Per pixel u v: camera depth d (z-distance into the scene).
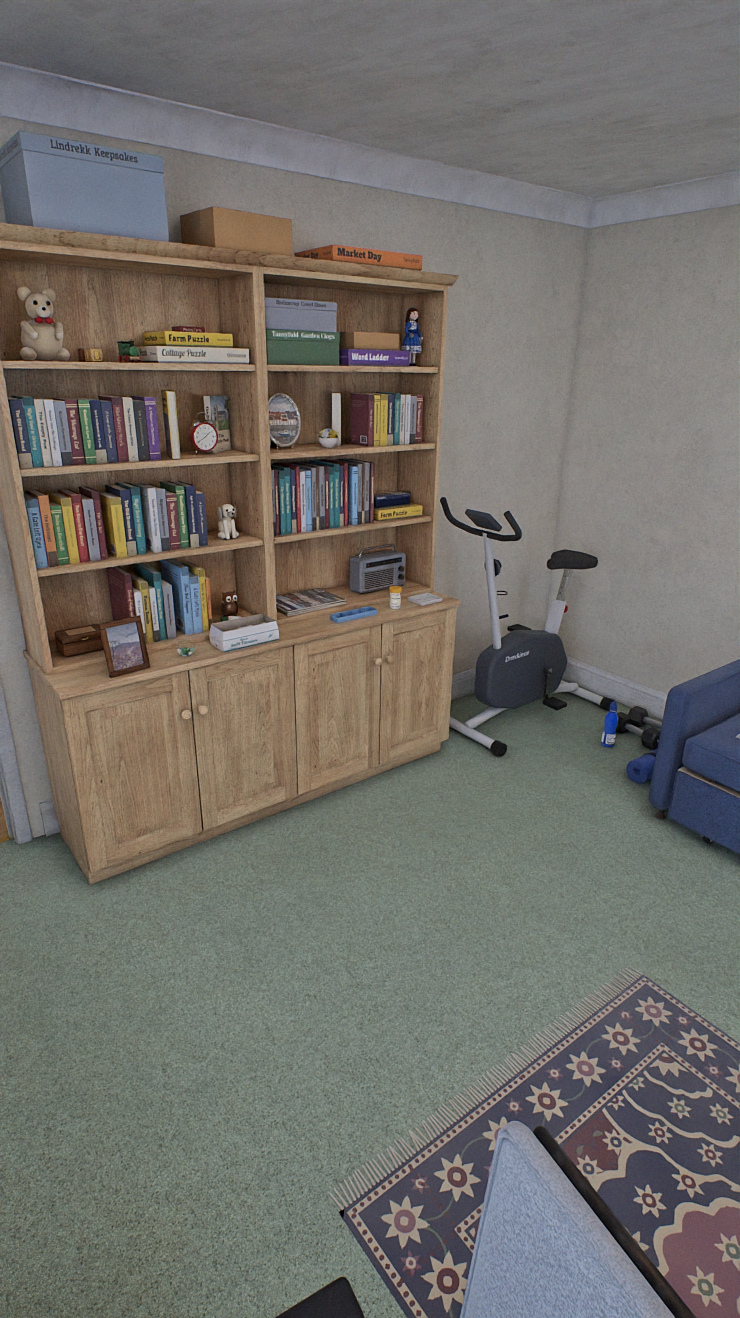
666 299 3.388
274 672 2.742
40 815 2.835
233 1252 1.527
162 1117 1.798
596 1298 0.674
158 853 2.731
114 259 2.120
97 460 2.304
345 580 3.327
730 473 3.328
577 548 4.105
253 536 2.771
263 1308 1.437
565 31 1.756
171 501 2.492
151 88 2.159
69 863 2.705
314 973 2.231
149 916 2.452
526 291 3.502
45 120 2.156
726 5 1.620
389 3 1.633
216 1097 1.849
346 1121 1.795
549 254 3.517
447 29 1.754
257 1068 1.927
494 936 2.387
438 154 2.782
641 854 2.803
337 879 2.642
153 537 2.493
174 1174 1.672
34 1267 1.497
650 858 2.781
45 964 2.250
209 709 2.615
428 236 3.078
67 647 2.450
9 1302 1.440
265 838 2.865
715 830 2.766
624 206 3.427
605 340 3.684
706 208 3.154
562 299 3.663
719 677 2.915
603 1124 1.791
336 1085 1.885
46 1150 1.719
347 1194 1.635
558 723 3.832
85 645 2.486
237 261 2.321
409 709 3.250
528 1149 0.761
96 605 2.665
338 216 2.808
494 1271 0.808
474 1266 0.867
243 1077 1.902
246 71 2.023
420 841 2.861
